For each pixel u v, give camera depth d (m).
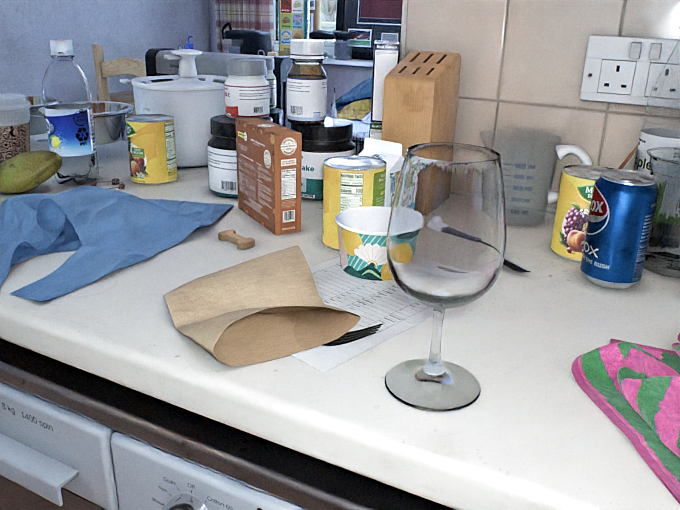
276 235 0.817
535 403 0.481
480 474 0.409
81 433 0.591
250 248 0.771
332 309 0.613
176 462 0.543
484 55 0.923
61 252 0.741
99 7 3.312
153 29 3.680
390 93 0.858
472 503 0.414
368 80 3.374
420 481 0.429
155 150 1.011
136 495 0.581
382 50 0.917
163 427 0.546
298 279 0.636
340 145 0.949
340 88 3.816
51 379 0.608
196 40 4.023
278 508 0.498
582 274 0.723
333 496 0.475
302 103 0.921
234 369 0.514
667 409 0.439
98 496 0.612
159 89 1.072
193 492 0.539
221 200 0.956
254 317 0.583
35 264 0.705
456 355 0.545
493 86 0.931
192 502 0.533
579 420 0.462
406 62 0.886
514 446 0.432
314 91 0.918
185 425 0.549
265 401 0.478
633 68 0.831
